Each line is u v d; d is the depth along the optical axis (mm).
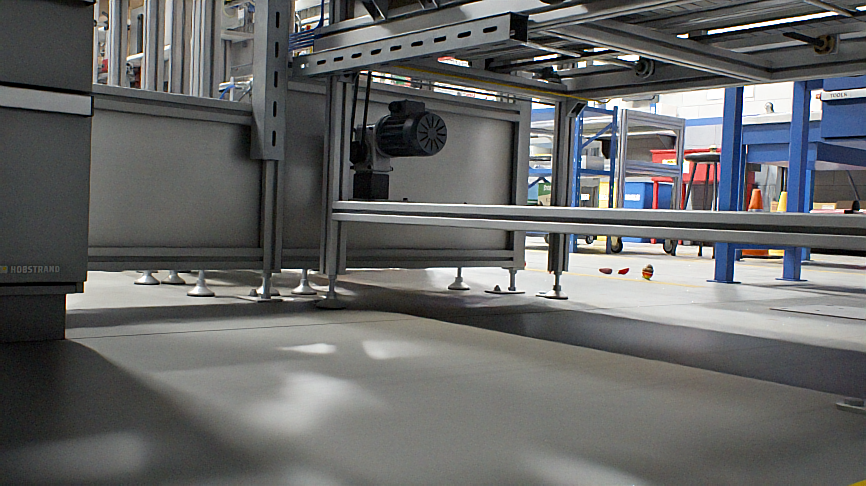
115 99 1674
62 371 1043
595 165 5549
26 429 777
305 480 659
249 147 1866
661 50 1570
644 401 1003
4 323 1227
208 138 1806
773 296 2640
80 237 1227
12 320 1234
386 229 2106
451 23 1445
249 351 1237
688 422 907
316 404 917
